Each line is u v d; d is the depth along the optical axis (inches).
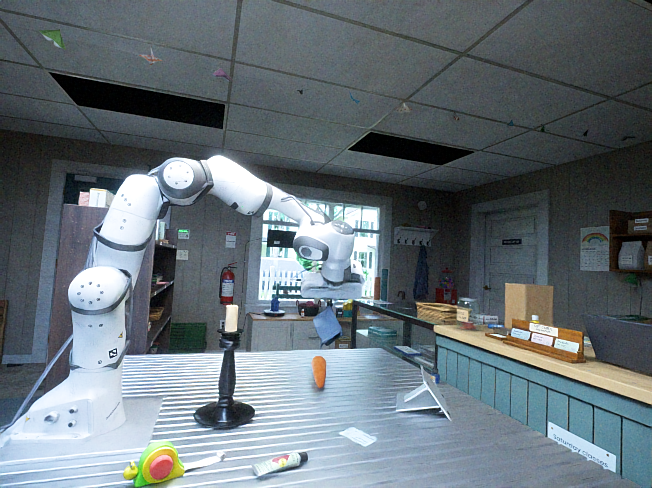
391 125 118.11
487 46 73.82
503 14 64.34
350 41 74.71
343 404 42.50
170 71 91.00
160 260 100.47
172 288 101.15
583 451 43.33
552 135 118.67
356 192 192.93
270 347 153.63
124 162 157.16
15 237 143.11
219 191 37.08
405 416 40.08
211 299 166.39
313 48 77.88
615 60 75.91
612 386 39.86
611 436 40.56
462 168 163.19
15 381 122.26
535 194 159.24
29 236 144.65
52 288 145.77
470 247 196.92
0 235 141.54
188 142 147.50
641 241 113.06
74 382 31.57
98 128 136.38
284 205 42.12
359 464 30.22
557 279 146.96
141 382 45.96
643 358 41.46
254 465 27.94
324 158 159.56
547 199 153.27
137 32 75.46
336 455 31.13
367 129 122.43
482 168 161.36
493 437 36.03
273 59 83.01
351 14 66.59
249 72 89.35
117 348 33.37
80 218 58.24
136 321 60.22
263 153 157.06
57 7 68.80
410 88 93.00
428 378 44.31
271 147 148.07
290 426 36.06
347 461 30.20
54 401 30.87
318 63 83.67
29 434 30.20
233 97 103.84
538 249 155.73
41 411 30.52
